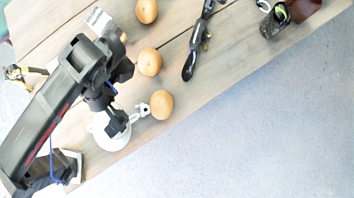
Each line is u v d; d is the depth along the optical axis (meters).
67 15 0.855
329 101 1.689
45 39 0.854
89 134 0.842
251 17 0.874
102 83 0.567
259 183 1.653
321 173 1.669
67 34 0.852
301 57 1.694
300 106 1.681
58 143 0.837
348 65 1.706
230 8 0.873
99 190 1.619
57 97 0.437
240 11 0.873
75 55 0.460
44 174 0.551
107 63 0.548
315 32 1.705
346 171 1.675
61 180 0.689
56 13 0.854
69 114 0.842
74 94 0.463
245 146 1.659
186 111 0.855
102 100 0.594
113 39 0.553
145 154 1.638
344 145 1.682
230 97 1.668
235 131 1.661
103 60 0.490
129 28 0.860
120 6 0.861
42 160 0.591
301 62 1.692
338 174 1.672
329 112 1.686
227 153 1.654
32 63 0.844
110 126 0.635
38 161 0.569
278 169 1.660
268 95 1.676
